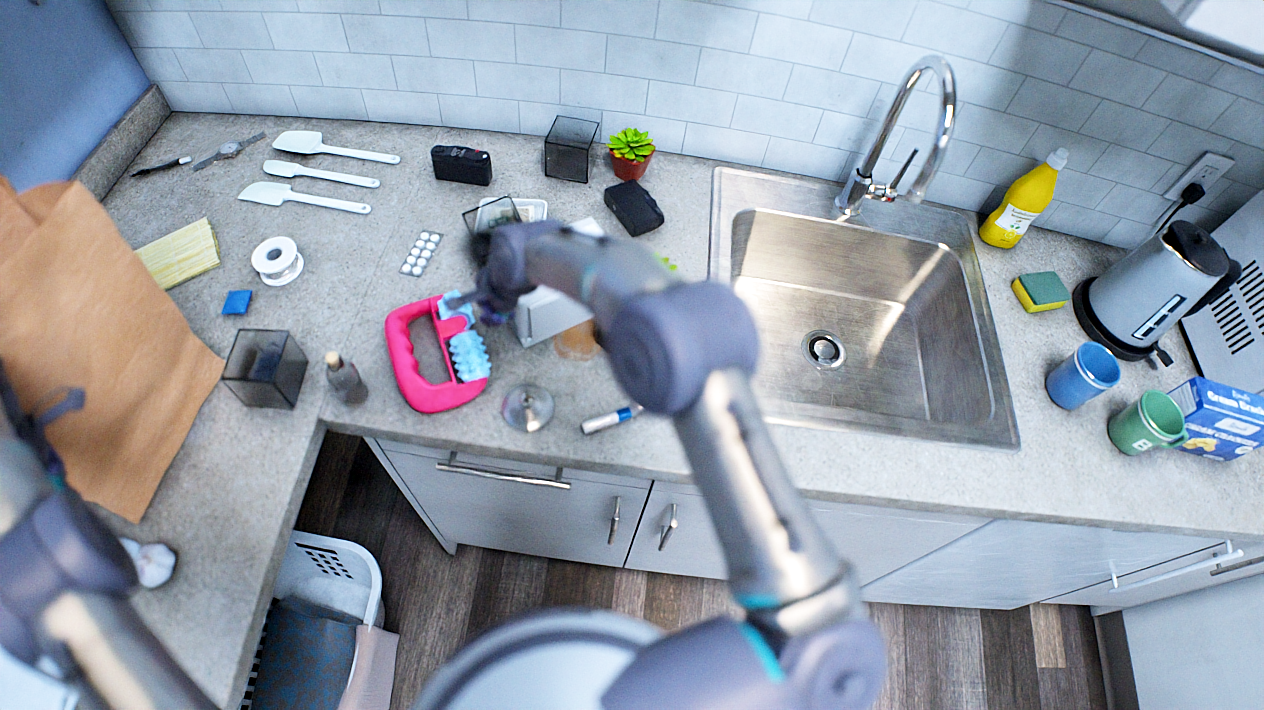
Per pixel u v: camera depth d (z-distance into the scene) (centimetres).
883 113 95.5
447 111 105.4
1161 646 137.4
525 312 80.4
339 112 106.7
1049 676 153.0
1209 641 123.7
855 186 100.3
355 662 119.1
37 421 45.3
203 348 75.1
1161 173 94.2
